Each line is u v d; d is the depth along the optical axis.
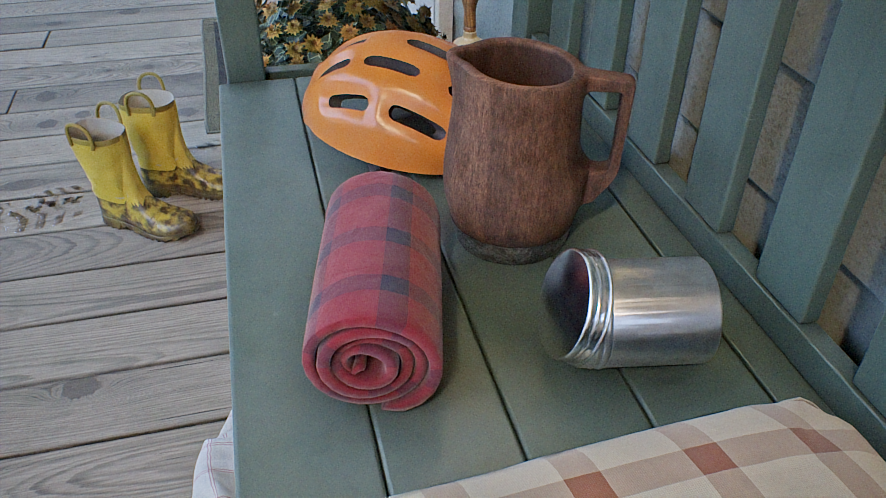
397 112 0.954
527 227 0.672
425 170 0.810
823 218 0.559
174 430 1.124
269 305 0.663
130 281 1.395
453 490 0.408
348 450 0.541
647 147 0.805
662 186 0.779
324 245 0.614
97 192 1.477
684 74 0.741
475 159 0.652
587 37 1.061
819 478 0.407
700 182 0.714
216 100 1.965
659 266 0.575
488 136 0.636
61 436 1.114
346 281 0.549
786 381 0.597
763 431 0.435
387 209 0.619
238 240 0.738
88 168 1.433
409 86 0.780
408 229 0.607
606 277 0.552
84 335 1.281
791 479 0.404
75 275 1.407
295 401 0.577
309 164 0.852
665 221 0.769
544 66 0.690
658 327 0.556
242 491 0.513
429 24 1.437
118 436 1.117
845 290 0.636
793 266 0.600
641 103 0.804
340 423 0.560
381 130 0.785
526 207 0.658
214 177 1.597
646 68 0.783
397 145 0.789
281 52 1.284
